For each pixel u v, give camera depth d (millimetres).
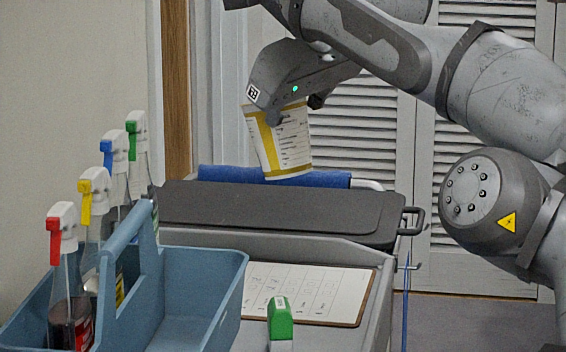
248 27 3954
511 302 4315
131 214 1895
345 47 1474
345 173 2610
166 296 2089
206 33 3814
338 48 1486
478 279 4323
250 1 1740
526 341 4051
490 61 1362
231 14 3783
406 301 2377
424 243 4313
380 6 1534
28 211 2209
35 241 2250
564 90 1313
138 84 2822
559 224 1235
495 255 1255
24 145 2173
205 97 3878
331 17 1483
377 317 2065
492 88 1344
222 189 2534
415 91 1412
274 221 2378
